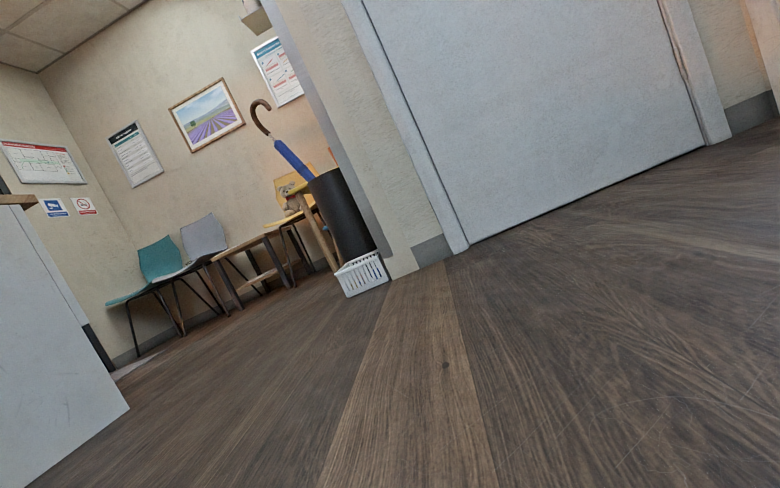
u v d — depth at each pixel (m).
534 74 0.987
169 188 2.804
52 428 0.862
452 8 0.979
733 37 0.918
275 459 0.429
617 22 0.943
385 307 0.864
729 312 0.324
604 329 0.384
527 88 0.995
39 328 0.923
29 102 2.595
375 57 1.008
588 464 0.244
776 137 0.767
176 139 2.726
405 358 0.537
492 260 0.839
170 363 1.559
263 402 0.624
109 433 0.889
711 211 0.552
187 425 0.687
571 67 0.974
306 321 1.121
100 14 2.501
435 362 0.483
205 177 2.755
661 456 0.228
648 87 0.962
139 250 2.854
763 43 0.877
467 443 0.314
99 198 2.809
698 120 0.964
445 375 0.439
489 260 0.850
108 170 2.832
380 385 0.490
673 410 0.255
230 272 2.877
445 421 0.356
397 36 1.007
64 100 2.767
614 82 0.969
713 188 0.643
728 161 0.756
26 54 2.543
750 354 0.271
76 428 0.908
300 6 1.017
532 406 0.322
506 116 1.014
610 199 0.890
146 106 2.705
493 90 1.005
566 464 0.252
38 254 0.994
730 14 0.910
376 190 1.087
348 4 0.991
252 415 0.591
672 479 0.212
